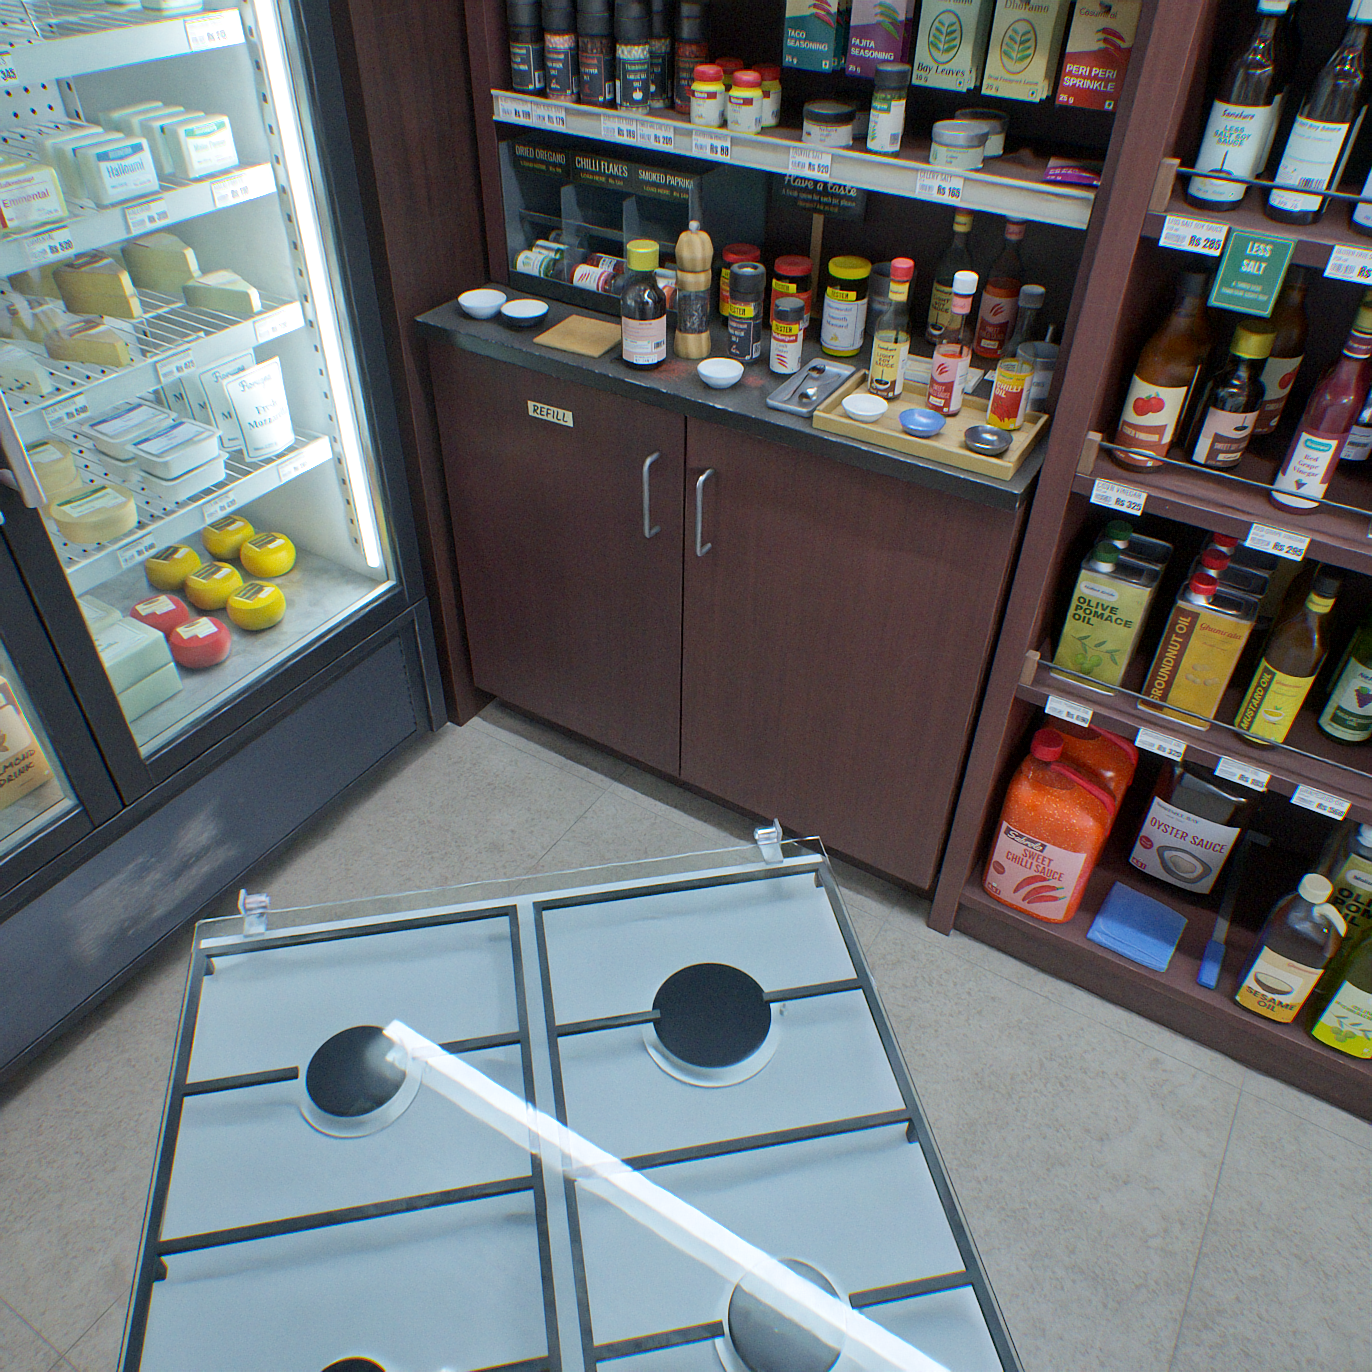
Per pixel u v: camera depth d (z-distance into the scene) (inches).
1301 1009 66.26
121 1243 59.37
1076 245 62.17
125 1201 61.10
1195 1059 68.87
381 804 84.56
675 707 77.18
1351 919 63.23
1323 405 47.06
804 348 66.26
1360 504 50.98
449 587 83.25
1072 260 62.72
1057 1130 65.13
